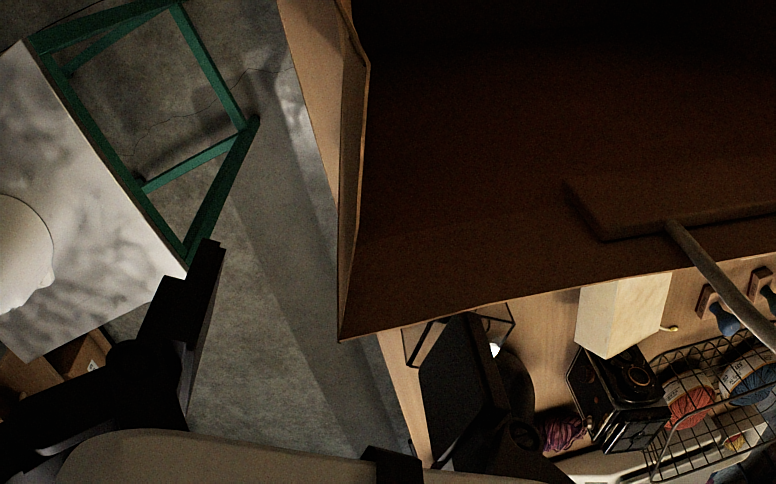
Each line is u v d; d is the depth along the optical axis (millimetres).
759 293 542
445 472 81
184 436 62
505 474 104
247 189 1312
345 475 70
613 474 703
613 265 104
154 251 605
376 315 104
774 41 212
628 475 709
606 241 112
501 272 108
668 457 699
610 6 319
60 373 1288
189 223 1348
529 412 532
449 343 144
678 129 164
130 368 82
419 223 128
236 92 1127
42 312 634
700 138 156
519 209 127
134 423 73
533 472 108
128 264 610
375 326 101
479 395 121
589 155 152
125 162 1184
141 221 573
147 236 589
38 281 556
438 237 121
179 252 637
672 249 107
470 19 318
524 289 101
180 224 1344
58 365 1318
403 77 255
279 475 65
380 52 315
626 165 144
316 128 360
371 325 102
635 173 126
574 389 581
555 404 653
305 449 2184
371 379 1915
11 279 483
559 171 145
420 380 157
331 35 315
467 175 150
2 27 856
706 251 105
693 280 534
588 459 733
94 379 80
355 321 104
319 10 302
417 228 125
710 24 264
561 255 110
